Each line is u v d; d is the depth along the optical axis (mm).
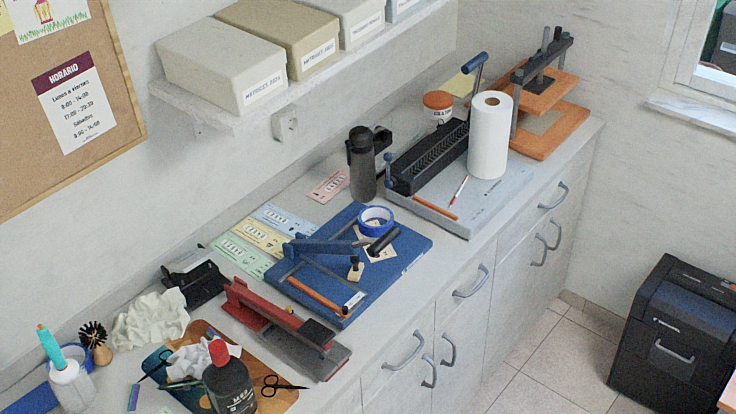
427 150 2029
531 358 2708
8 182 1399
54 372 1476
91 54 1424
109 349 1645
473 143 1968
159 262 1817
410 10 1774
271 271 1804
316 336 1552
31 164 1422
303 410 1540
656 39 2058
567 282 2845
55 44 1356
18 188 1421
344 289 1751
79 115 1460
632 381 2484
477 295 2090
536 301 2622
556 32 2117
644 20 2050
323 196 2052
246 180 1970
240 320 1714
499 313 2330
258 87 1463
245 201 1982
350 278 1759
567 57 2282
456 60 2591
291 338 1649
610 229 2553
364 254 1838
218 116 1466
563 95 2170
